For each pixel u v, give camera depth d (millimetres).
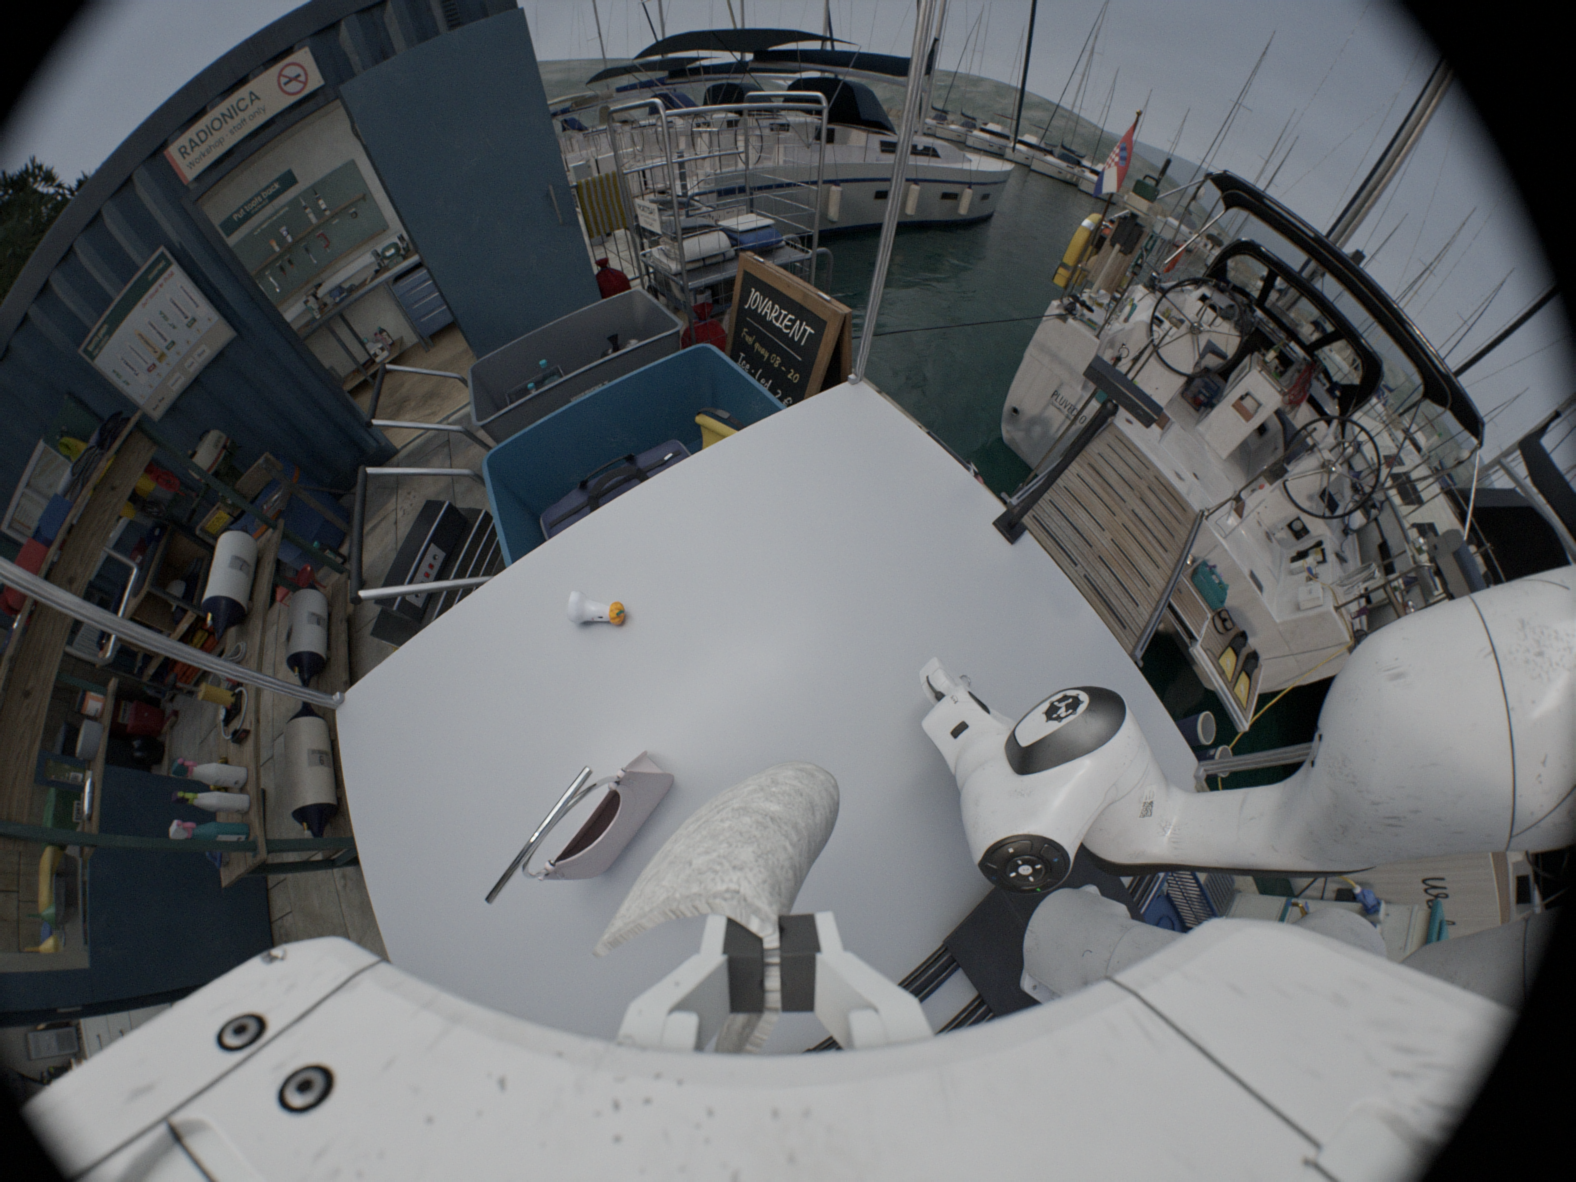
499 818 482
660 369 1218
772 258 1356
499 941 403
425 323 2670
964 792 289
